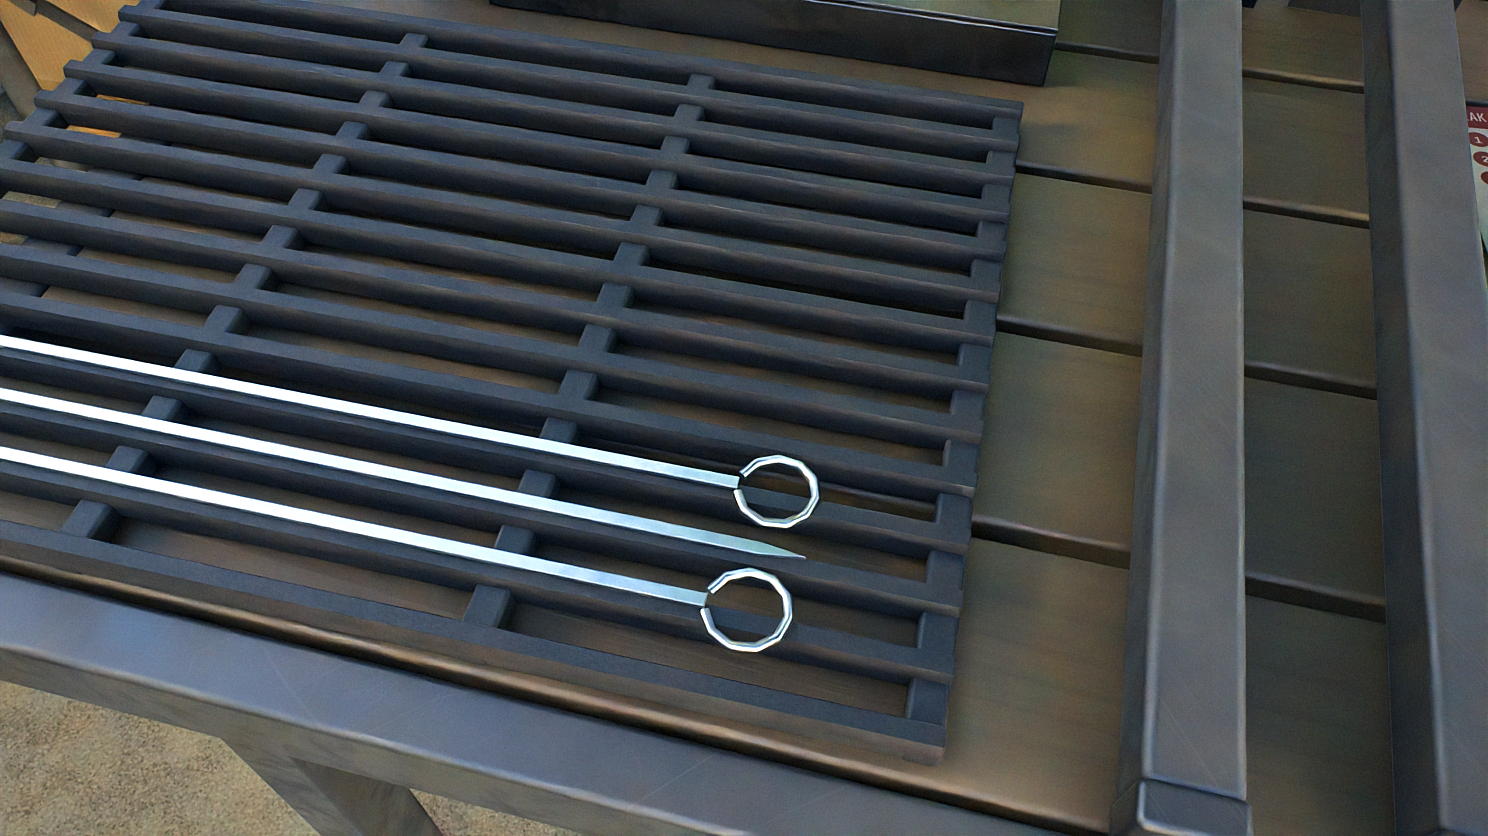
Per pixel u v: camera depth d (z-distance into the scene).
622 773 0.319
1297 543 0.366
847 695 0.335
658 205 0.448
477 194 0.469
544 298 0.413
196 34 0.522
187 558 0.363
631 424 0.378
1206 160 0.417
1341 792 0.317
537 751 0.323
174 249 0.433
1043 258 0.446
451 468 0.385
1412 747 0.305
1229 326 0.372
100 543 0.349
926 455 0.388
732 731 0.328
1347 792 0.317
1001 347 0.418
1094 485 0.380
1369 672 0.339
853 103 0.495
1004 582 0.358
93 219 0.438
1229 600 0.316
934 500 0.371
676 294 0.420
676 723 0.330
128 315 0.408
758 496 0.360
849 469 0.368
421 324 0.405
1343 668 0.340
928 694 0.323
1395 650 0.328
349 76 0.494
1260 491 0.379
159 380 0.389
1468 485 0.337
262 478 0.373
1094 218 0.460
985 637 0.346
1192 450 0.345
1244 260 0.445
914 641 0.345
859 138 0.482
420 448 0.377
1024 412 0.399
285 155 0.476
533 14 0.548
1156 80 0.516
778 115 0.482
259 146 0.475
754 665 0.340
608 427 0.381
